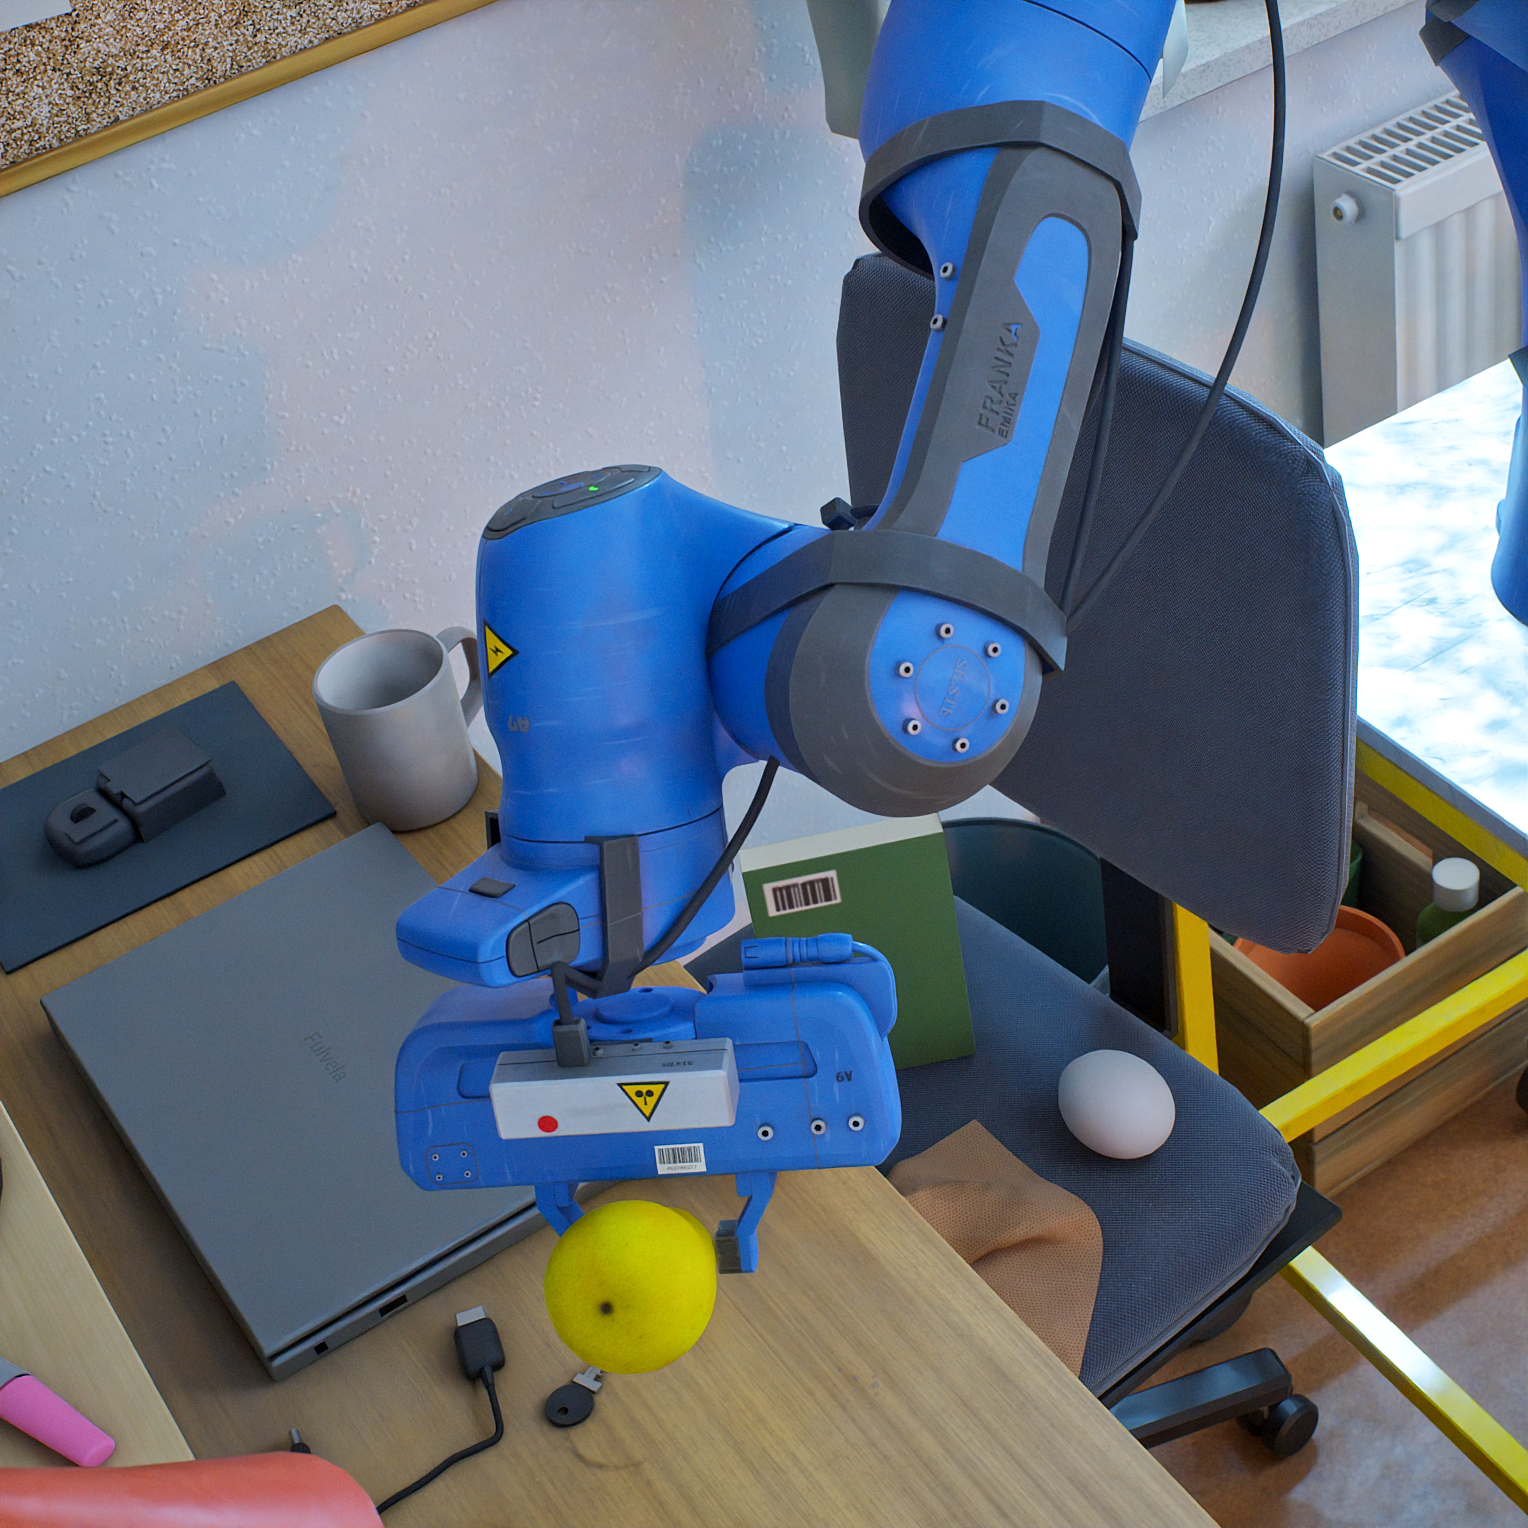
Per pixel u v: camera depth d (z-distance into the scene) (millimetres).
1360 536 1554
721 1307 1208
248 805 1577
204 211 1585
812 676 893
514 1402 1183
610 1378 1185
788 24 1749
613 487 938
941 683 891
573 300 1762
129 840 1557
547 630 932
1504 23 1184
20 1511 648
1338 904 1439
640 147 1732
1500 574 1480
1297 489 1295
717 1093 934
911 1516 1098
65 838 1547
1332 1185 2122
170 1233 1305
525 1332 1215
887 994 987
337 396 1698
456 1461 1159
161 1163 1307
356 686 1546
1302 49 1878
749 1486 1125
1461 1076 2152
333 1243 1243
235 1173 1292
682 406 1854
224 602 1725
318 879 1469
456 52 1626
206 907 1510
